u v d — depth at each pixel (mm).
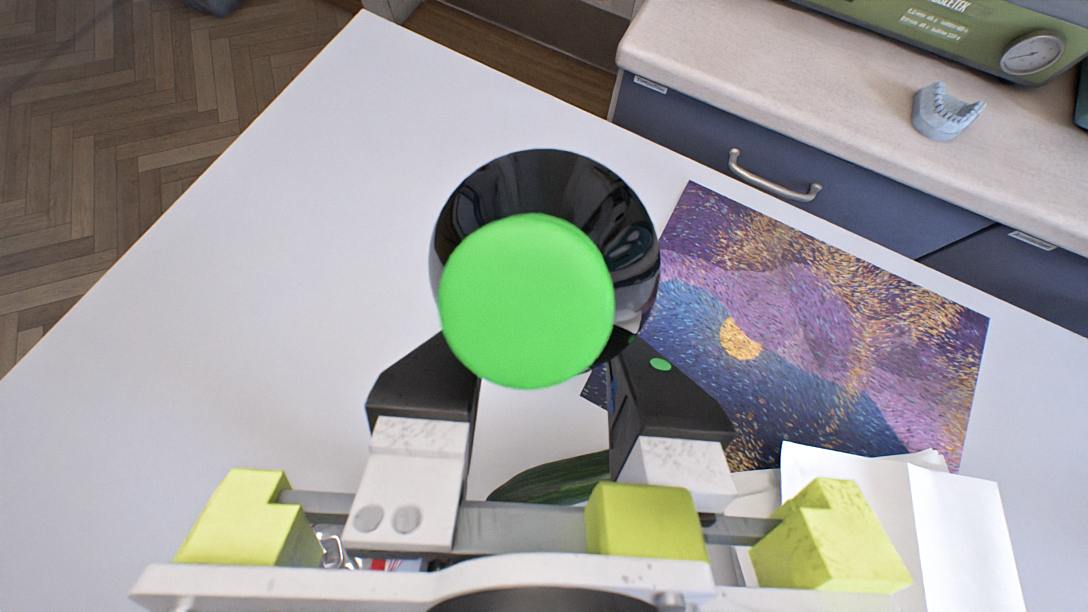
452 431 105
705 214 481
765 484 382
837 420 412
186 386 406
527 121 517
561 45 1675
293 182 481
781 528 108
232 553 92
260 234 459
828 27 566
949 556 352
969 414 418
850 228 659
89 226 1412
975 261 605
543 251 65
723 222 478
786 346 434
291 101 516
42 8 1703
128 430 392
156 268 443
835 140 522
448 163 495
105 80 1602
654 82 595
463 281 67
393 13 1667
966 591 345
